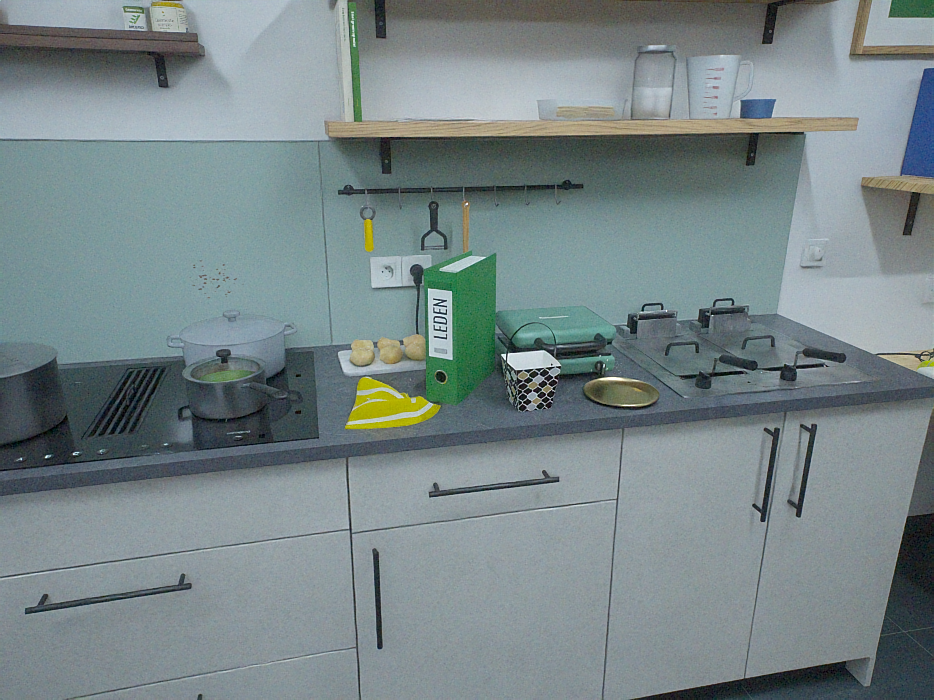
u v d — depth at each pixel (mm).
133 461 1287
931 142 2041
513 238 1937
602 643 1698
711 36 1890
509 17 1757
